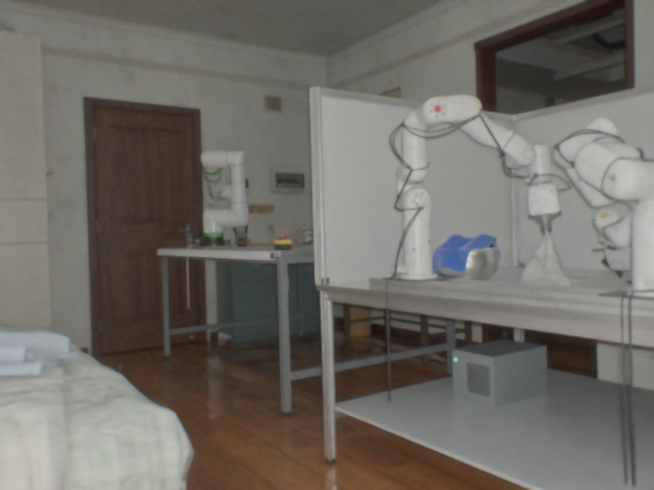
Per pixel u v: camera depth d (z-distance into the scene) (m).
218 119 5.293
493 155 3.016
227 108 5.344
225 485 2.193
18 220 3.824
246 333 5.052
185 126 5.116
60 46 4.552
